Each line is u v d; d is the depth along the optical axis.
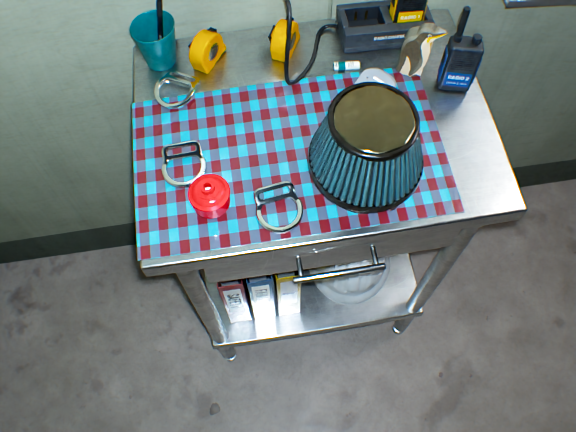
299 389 1.655
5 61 1.020
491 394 1.631
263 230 0.870
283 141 0.937
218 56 1.007
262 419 1.619
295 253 0.884
